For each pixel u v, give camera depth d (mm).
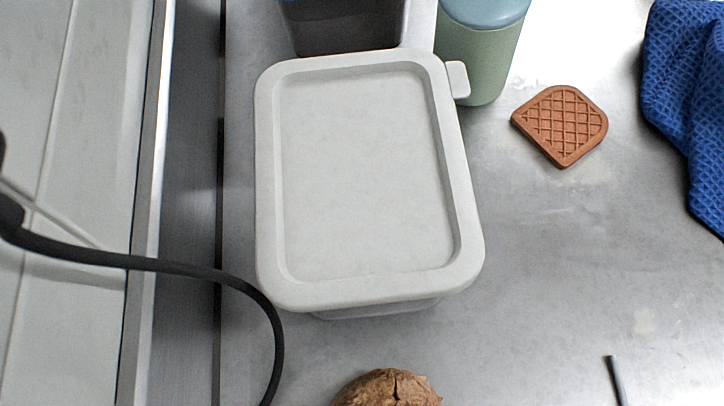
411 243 281
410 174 299
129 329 248
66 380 203
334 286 266
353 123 315
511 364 332
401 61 327
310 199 294
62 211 213
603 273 355
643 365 329
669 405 319
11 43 192
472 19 336
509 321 343
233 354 339
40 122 204
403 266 276
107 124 260
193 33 374
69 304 210
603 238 366
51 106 213
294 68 327
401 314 347
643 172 387
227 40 453
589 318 343
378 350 338
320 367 334
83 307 220
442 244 280
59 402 197
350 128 314
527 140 401
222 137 410
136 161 288
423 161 302
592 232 368
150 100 304
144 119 299
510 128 406
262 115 312
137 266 202
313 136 312
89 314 224
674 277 353
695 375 326
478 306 348
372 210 290
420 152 305
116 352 243
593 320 342
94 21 259
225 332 346
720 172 368
